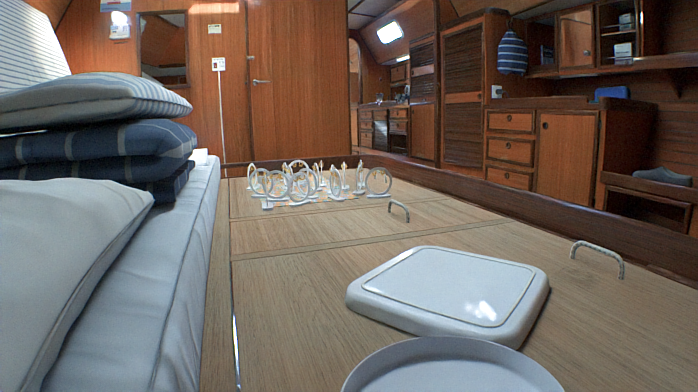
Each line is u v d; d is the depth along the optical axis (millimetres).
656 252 557
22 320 139
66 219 245
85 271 234
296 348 408
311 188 1344
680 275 507
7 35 873
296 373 364
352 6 3113
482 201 1068
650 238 568
